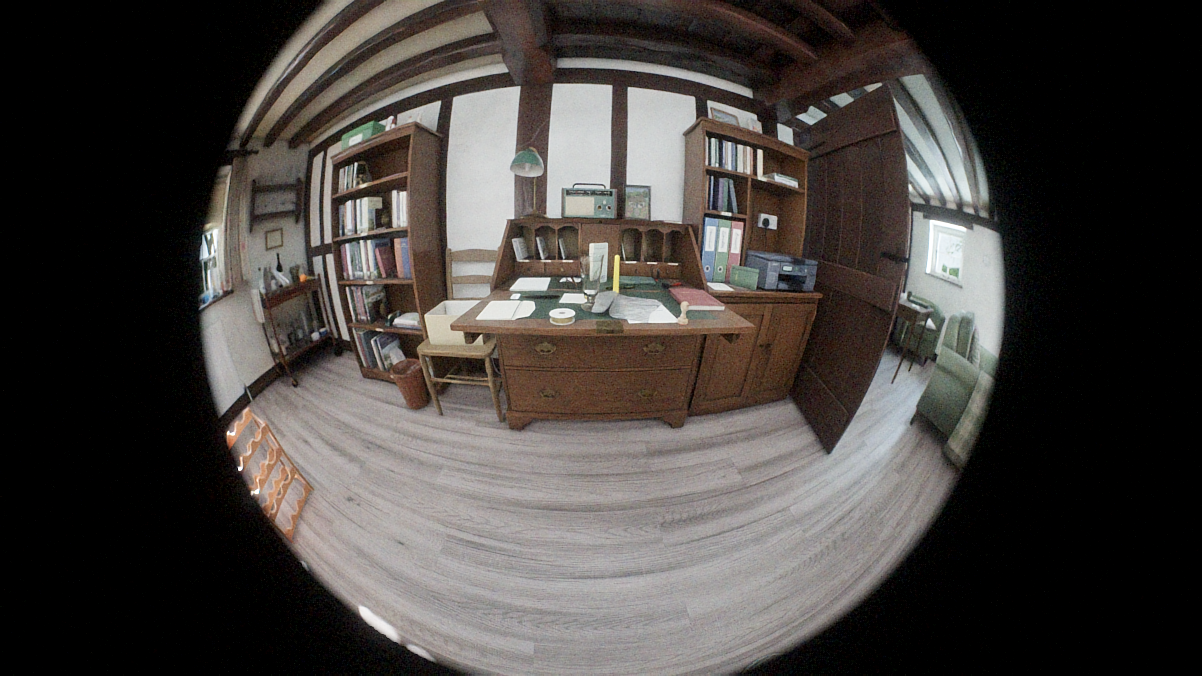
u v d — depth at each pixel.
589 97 1.173
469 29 0.666
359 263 1.100
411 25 0.417
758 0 0.373
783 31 0.492
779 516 0.570
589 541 0.601
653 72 1.131
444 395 1.314
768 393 1.248
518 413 1.113
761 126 1.232
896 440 0.593
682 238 1.242
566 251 1.400
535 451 1.016
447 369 1.415
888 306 0.581
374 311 1.232
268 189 0.543
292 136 0.615
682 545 0.561
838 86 0.554
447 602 0.229
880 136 0.476
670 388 1.121
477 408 1.256
